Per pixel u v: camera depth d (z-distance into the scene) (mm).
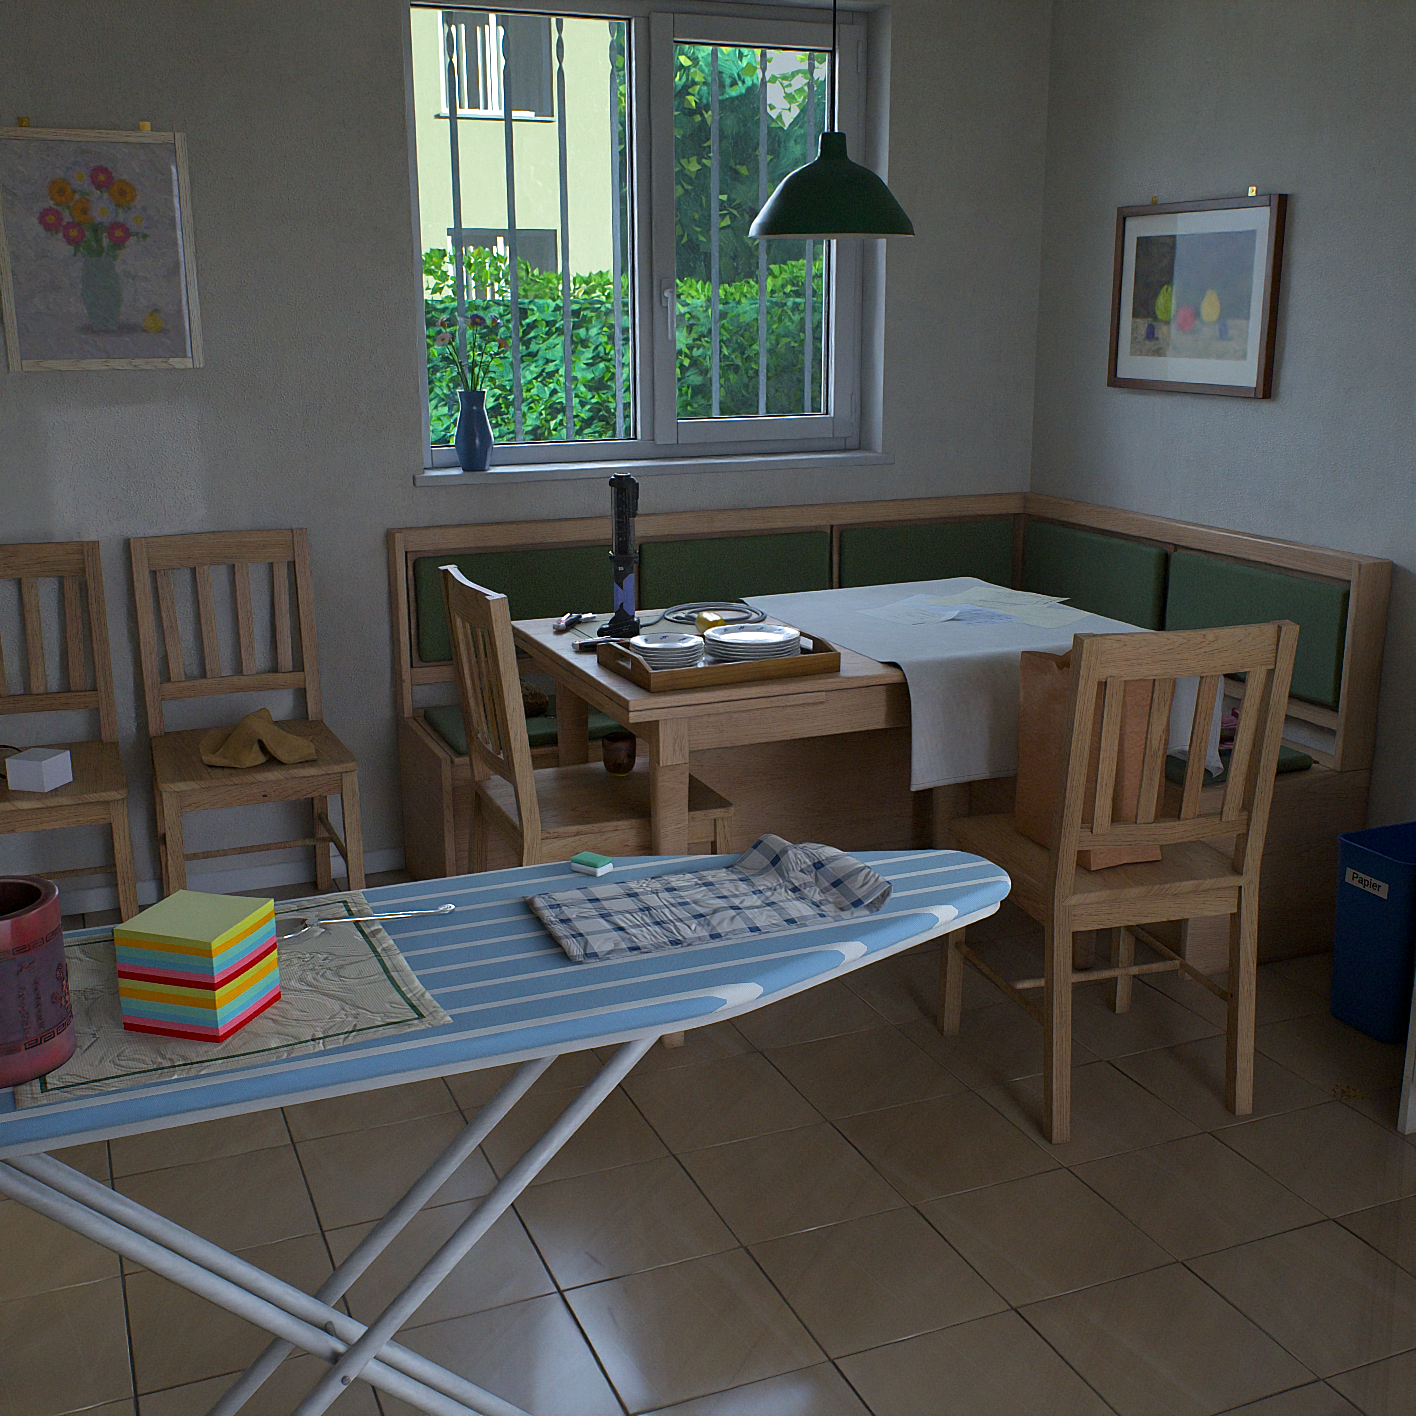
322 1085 1244
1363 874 3197
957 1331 2324
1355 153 3458
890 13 4217
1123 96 4149
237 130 3666
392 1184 2716
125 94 3561
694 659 3059
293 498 3904
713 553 4286
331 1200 2668
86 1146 2842
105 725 3731
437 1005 1342
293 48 3672
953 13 4281
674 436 4359
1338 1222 2595
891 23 4220
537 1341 2306
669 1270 2473
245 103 3660
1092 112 4273
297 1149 2830
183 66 3593
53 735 3814
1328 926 3643
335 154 3760
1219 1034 3257
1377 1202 2651
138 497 3765
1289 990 3461
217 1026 1270
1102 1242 2541
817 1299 2400
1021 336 4589
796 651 3162
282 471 3879
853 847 4255
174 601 3791
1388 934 3155
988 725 3170
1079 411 4458
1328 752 3710
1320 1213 2619
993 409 4609
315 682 3916
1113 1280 2448
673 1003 1351
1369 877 3183
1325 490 3637
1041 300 4571
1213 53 3828
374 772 4142
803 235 3424
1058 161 4432
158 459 3763
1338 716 3534
